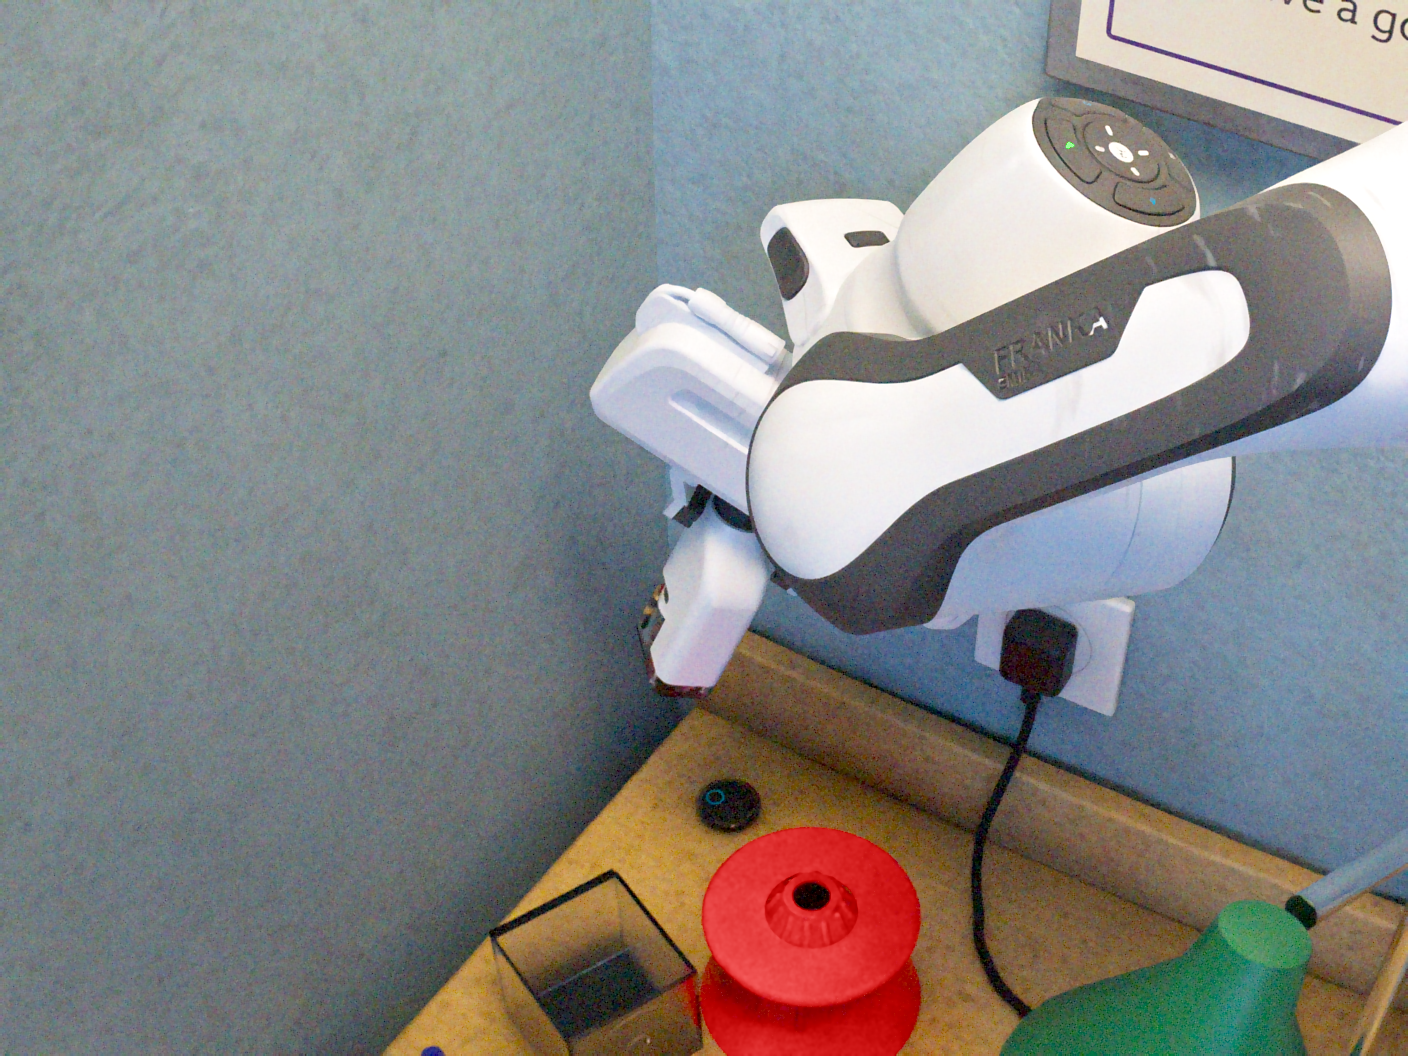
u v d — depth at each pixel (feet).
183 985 2.352
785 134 2.816
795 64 2.743
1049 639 2.920
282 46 2.092
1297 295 1.502
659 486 3.326
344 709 2.578
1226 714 2.946
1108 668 2.978
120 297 1.951
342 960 2.737
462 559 2.776
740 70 2.800
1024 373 1.685
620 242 2.952
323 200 2.243
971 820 3.267
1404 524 2.602
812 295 2.385
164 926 2.284
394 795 2.766
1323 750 2.883
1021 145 2.074
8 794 1.947
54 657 1.979
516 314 2.730
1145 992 1.775
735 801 3.273
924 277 2.168
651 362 2.462
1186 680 2.952
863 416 1.812
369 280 2.376
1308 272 1.501
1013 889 3.182
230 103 2.037
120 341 1.968
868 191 2.789
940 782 3.255
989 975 2.995
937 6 2.575
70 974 2.114
